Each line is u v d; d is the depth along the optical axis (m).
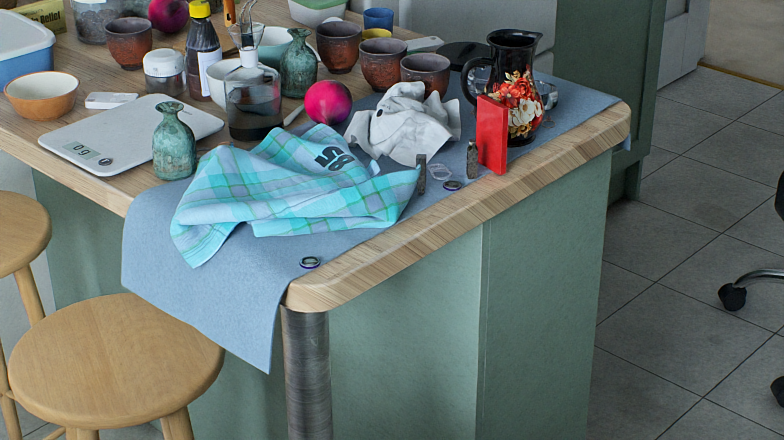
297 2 2.115
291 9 2.150
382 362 1.947
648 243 3.249
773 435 2.568
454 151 1.699
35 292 2.144
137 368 1.726
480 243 1.685
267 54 1.894
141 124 1.750
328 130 1.721
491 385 1.839
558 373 1.990
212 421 2.414
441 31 2.368
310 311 1.432
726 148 3.734
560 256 1.861
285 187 1.558
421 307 1.827
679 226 3.326
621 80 3.131
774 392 2.642
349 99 1.749
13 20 1.987
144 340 1.785
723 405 2.656
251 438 2.332
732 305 2.959
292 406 1.590
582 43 2.931
